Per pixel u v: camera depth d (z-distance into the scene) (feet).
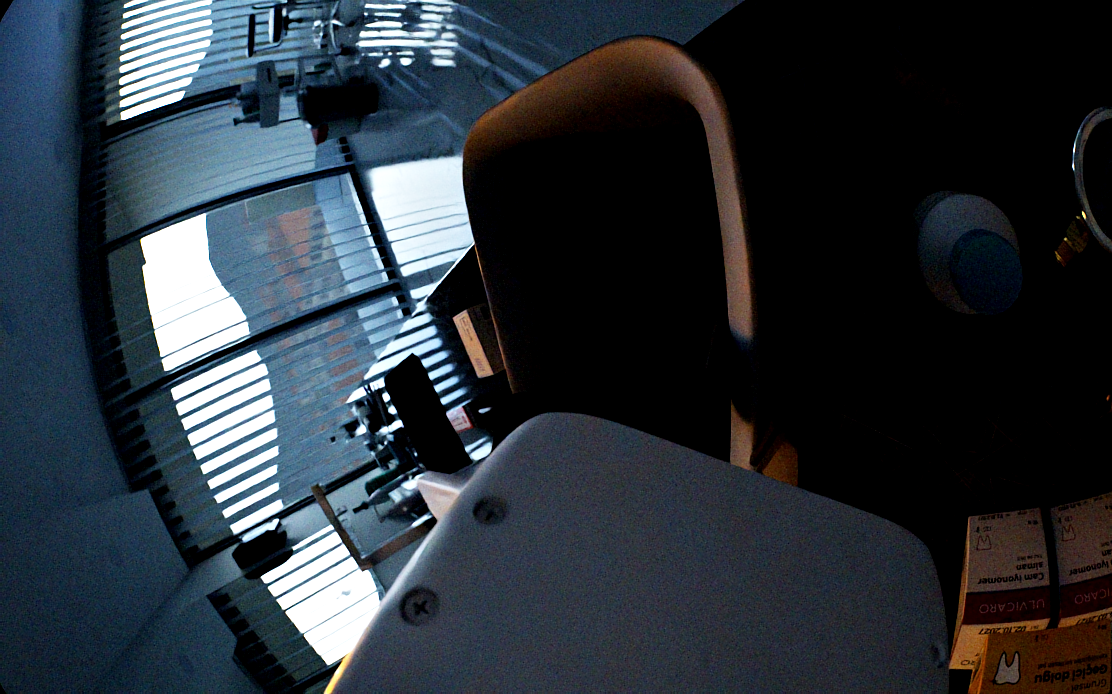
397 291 10.069
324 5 6.311
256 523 6.786
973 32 0.228
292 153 12.429
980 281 0.226
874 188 0.498
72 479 2.770
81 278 4.465
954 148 0.359
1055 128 0.187
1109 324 0.191
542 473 0.202
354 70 8.014
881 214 0.507
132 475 5.017
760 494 0.201
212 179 10.426
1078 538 0.209
